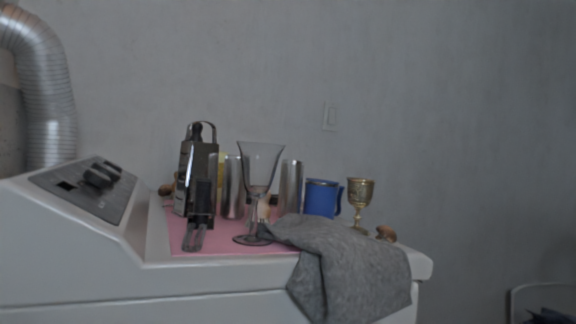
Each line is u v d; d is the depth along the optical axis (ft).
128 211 1.985
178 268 1.585
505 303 5.787
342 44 4.404
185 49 3.717
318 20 4.265
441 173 5.121
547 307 6.025
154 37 3.600
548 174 6.006
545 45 5.795
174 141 3.728
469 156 5.307
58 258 1.409
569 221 6.291
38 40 2.500
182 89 3.729
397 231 4.885
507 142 5.593
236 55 3.920
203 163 2.532
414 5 4.777
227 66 3.890
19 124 2.699
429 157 5.022
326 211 2.721
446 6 4.982
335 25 4.353
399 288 1.971
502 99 5.498
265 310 1.759
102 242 1.464
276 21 4.070
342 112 4.458
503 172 5.597
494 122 5.461
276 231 1.978
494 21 5.341
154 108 3.637
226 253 1.753
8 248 1.346
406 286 2.005
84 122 3.411
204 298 1.643
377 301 1.907
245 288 1.707
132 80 3.547
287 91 4.168
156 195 3.335
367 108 4.592
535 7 5.656
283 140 4.184
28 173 1.582
